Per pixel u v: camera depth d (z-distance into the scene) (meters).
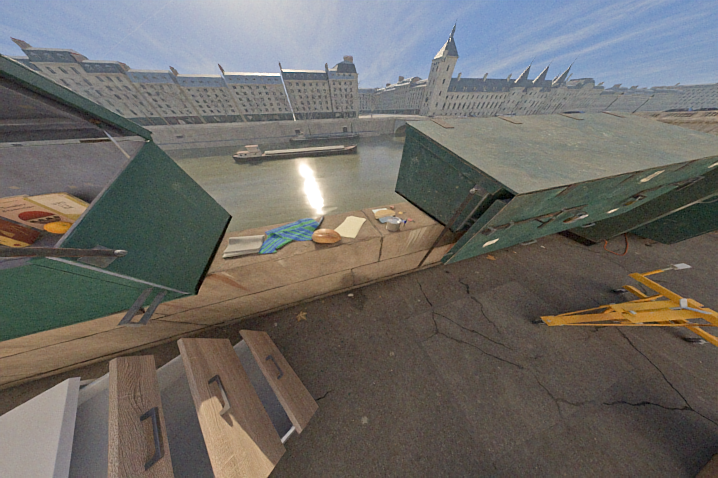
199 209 0.753
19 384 0.961
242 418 0.535
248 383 0.682
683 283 1.403
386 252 1.018
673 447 0.740
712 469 0.680
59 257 0.322
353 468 0.714
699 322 1.154
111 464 0.341
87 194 0.699
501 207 0.579
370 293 1.391
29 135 0.531
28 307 0.402
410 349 1.062
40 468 0.325
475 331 1.139
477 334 1.123
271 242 0.809
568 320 1.115
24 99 0.391
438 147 0.728
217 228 0.832
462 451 0.744
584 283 1.424
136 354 1.072
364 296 1.369
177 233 0.596
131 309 0.425
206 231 0.747
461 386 0.916
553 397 0.874
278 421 0.756
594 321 1.174
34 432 0.363
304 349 1.075
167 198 0.608
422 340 1.102
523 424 0.803
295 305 1.312
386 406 0.861
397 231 0.867
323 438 0.781
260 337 0.957
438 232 1.005
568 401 0.861
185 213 0.665
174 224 0.597
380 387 0.920
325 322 1.208
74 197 0.635
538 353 1.030
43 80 0.378
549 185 0.544
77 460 0.390
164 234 0.547
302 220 0.958
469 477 0.691
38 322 0.456
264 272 0.778
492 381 0.930
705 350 1.024
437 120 0.896
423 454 0.739
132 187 0.501
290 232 0.866
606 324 1.050
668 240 1.649
